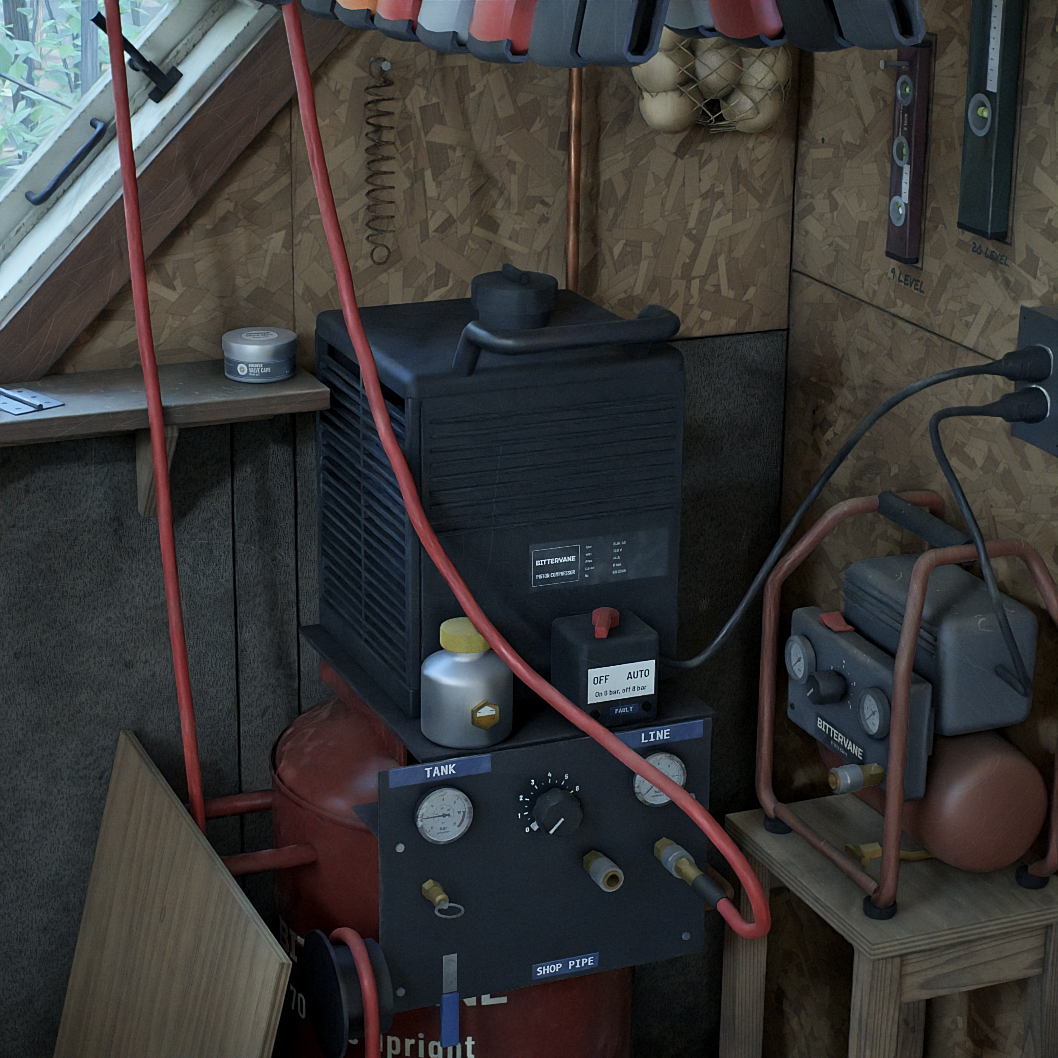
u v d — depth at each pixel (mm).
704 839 2518
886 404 2398
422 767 2366
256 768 2841
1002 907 2462
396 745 2515
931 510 2556
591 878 2479
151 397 2490
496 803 2410
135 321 2630
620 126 2779
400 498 2463
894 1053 2447
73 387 2566
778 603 2560
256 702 2816
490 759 2392
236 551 2753
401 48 2654
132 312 2626
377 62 2626
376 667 2583
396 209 2706
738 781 3105
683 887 2525
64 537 2671
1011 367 2379
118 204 2565
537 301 2554
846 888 2496
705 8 958
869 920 2434
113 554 2698
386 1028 2401
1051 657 2520
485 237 2756
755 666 3063
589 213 2796
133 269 2463
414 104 2678
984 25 2457
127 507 2688
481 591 2494
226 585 2760
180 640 2561
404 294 2739
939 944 2424
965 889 2497
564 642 2483
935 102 2597
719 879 2607
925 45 2583
